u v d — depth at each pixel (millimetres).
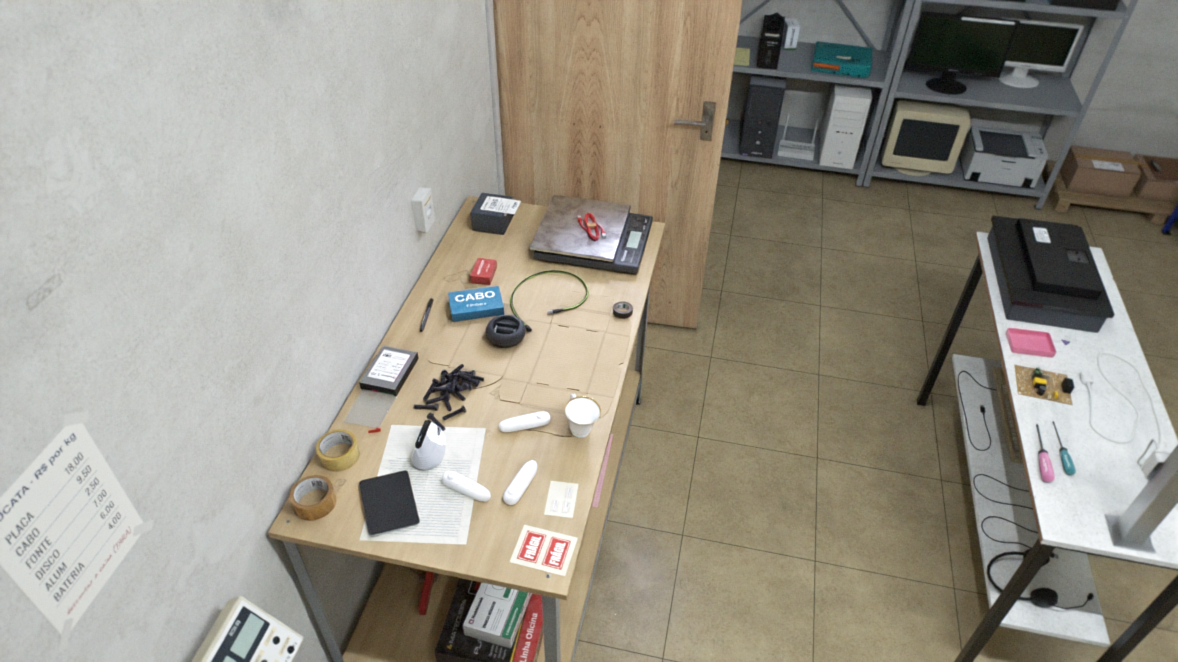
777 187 4459
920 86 4141
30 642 1214
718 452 3102
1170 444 2126
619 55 2827
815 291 3813
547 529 1849
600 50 2828
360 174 2029
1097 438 2137
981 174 4300
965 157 4394
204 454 1570
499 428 2048
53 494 1211
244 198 1566
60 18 1092
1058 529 1929
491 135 3024
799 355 3497
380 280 2249
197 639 1646
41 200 1108
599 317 2375
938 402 3309
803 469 3049
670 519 2879
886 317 3686
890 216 4272
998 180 4301
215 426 1591
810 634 2573
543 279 2504
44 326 1147
